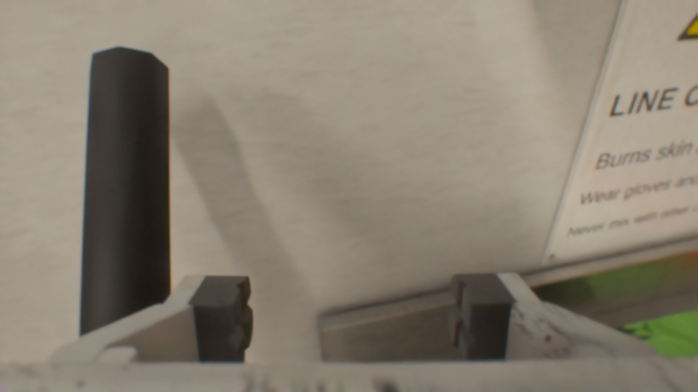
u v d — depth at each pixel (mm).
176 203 275
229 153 264
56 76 219
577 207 358
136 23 214
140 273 158
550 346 86
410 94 269
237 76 240
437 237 343
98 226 159
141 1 209
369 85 260
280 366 60
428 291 377
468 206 332
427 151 296
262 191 284
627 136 327
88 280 155
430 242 344
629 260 394
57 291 291
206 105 245
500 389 54
